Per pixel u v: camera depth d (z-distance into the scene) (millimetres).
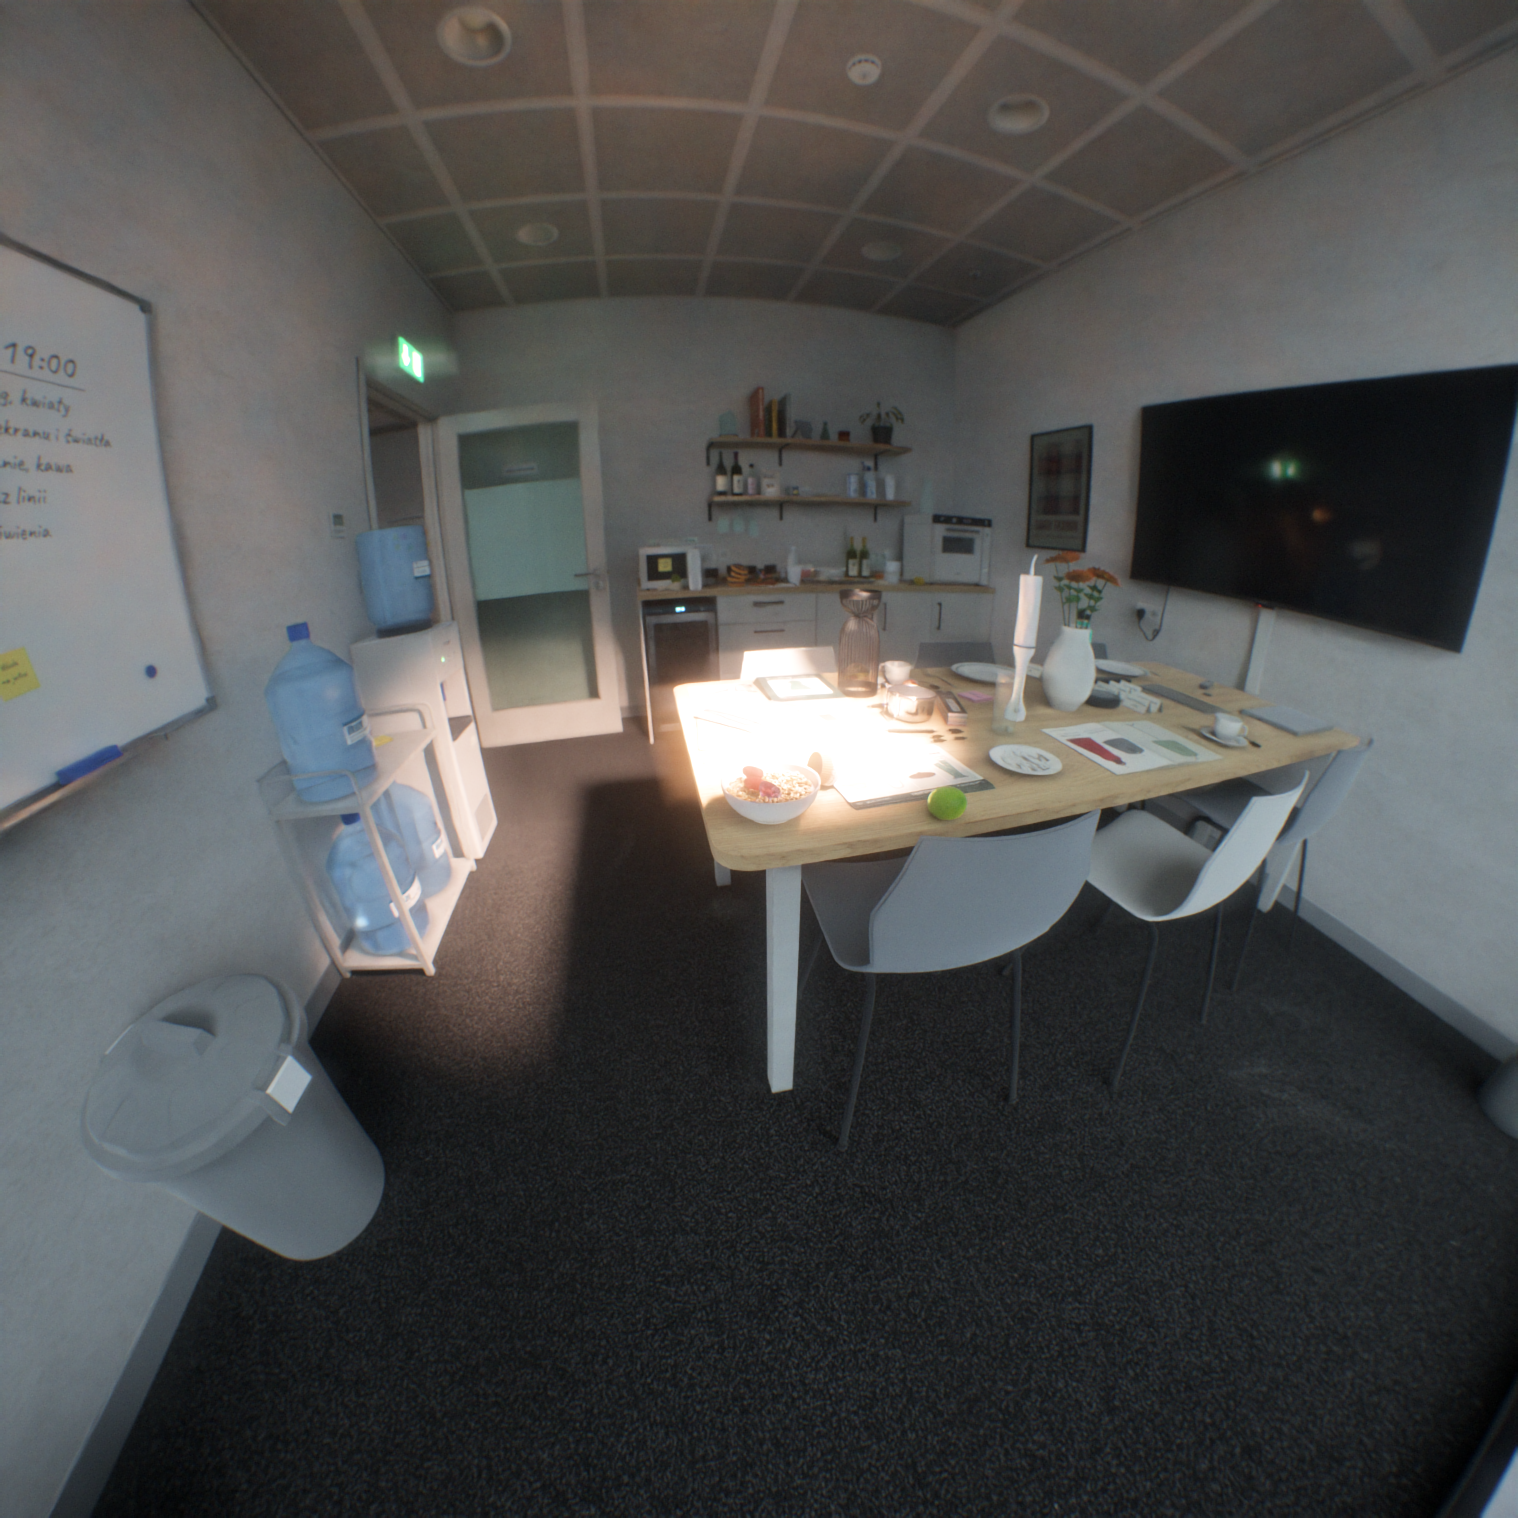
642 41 797
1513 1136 499
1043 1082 1064
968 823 840
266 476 1105
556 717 3252
